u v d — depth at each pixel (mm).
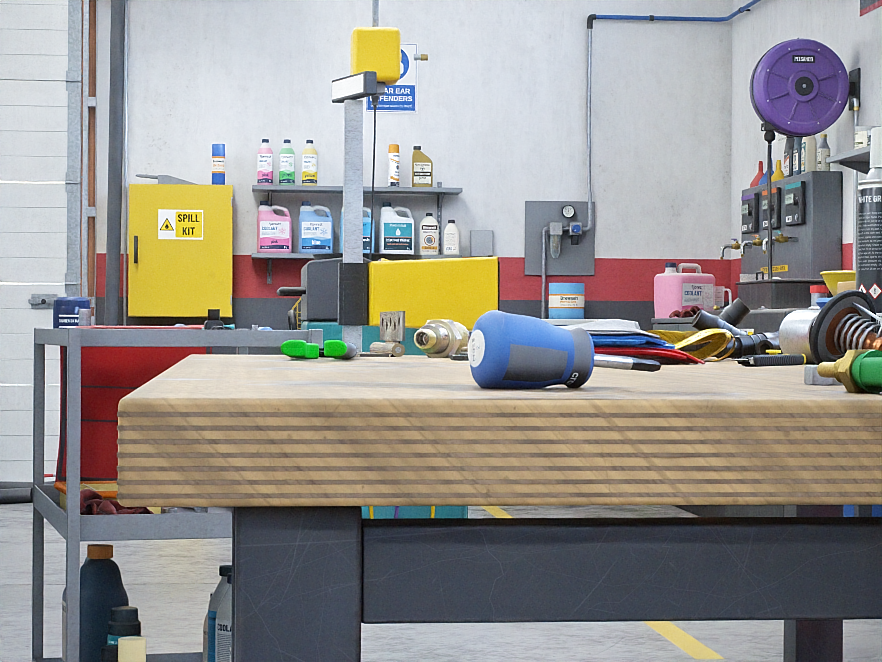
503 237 11321
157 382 981
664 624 6069
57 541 8325
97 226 11085
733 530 821
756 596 822
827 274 7510
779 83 9072
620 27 11387
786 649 2089
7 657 5390
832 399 797
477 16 11302
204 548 8093
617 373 1255
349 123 6396
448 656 5451
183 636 5777
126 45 11072
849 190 9263
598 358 938
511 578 811
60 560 7645
